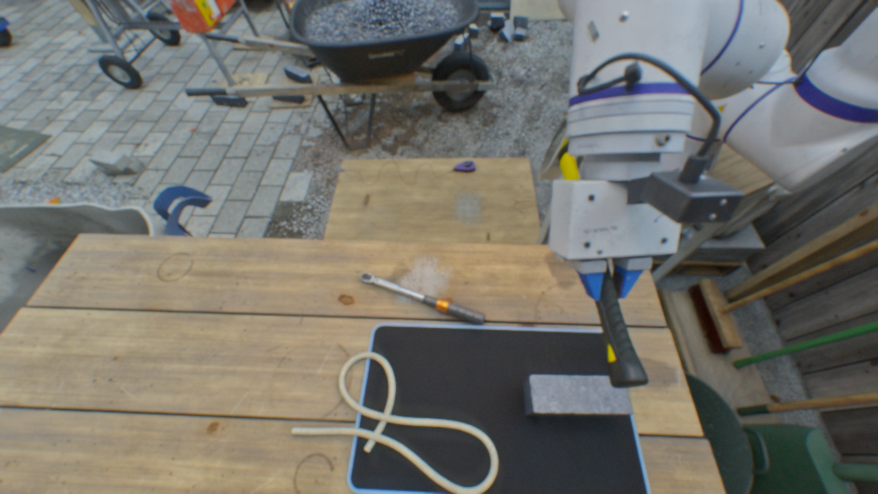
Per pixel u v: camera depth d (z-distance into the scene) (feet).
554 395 1.834
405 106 7.864
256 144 7.285
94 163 6.643
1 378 2.206
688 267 5.192
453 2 6.220
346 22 5.696
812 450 3.003
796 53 4.582
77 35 10.019
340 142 7.245
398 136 7.314
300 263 2.630
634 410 2.036
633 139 0.849
